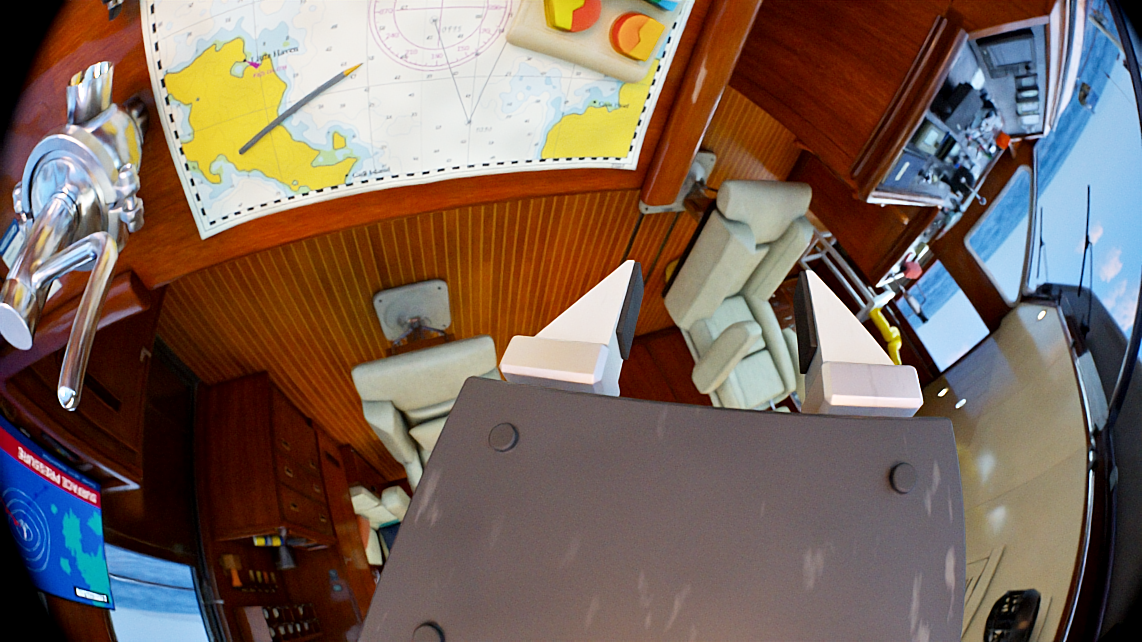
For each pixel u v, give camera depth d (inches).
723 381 63.73
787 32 35.31
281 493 54.07
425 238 61.96
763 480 2.40
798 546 2.02
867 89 29.65
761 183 52.94
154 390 39.38
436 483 2.83
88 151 2.79
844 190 76.37
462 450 3.00
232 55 7.29
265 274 49.55
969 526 25.49
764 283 70.08
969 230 87.08
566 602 2.09
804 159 83.91
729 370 57.97
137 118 5.46
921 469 2.06
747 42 41.24
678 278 66.16
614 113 18.05
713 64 16.02
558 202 68.86
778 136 76.11
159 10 3.55
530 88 15.14
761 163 82.18
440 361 53.64
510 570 2.29
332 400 86.21
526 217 68.59
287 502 55.01
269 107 9.91
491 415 3.19
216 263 13.29
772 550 2.05
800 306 4.05
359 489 102.86
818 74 34.32
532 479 2.75
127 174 4.38
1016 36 12.65
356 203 15.76
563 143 18.46
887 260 70.92
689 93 17.50
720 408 2.88
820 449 2.43
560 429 3.00
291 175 12.76
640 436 2.83
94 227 4.11
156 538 26.41
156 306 30.24
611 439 2.86
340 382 82.05
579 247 81.86
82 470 11.96
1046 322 44.62
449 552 2.42
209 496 45.96
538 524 2.50
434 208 18.31
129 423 20.29
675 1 11.60
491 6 11.23
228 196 11.43
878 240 71.80
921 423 2.28
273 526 48.64
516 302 88.23
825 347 3.32
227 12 5.85
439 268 69.13
